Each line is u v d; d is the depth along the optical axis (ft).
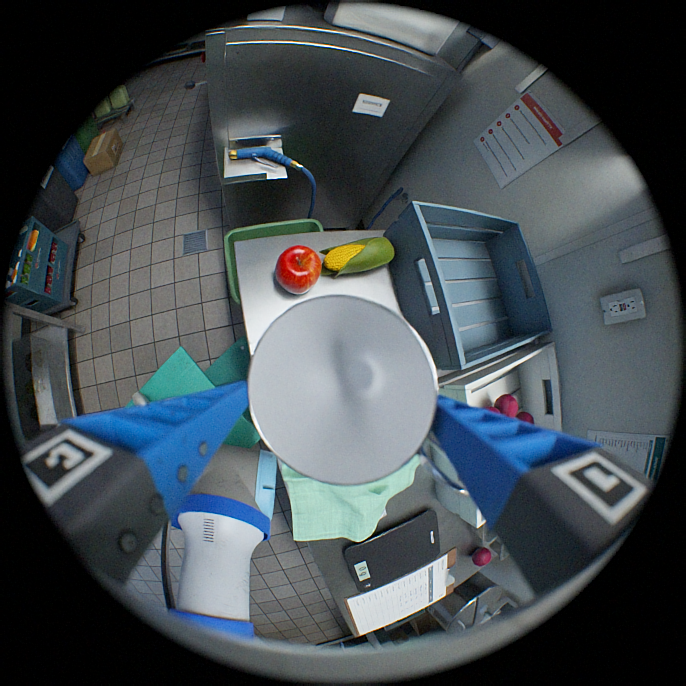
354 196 3.415
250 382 0.286
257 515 0.606
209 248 3.908
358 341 0.418
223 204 4.059
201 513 0.499
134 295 3.371
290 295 1.309
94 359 2.971
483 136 1.583
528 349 1.477
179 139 3.806
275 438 0.294
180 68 3.791
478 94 1.337
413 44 1.006
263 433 0.283
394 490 1.305
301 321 0.313
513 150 1.378
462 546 1.472
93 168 2.753
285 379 0.357
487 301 1.786
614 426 1.046
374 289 1.468
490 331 1.723
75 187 2.681
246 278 1.245
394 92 1.522
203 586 0.330
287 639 3.031
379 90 1.493
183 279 3.709
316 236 1.397
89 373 2.899
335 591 1.131
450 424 0.213
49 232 1.806
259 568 3.369
